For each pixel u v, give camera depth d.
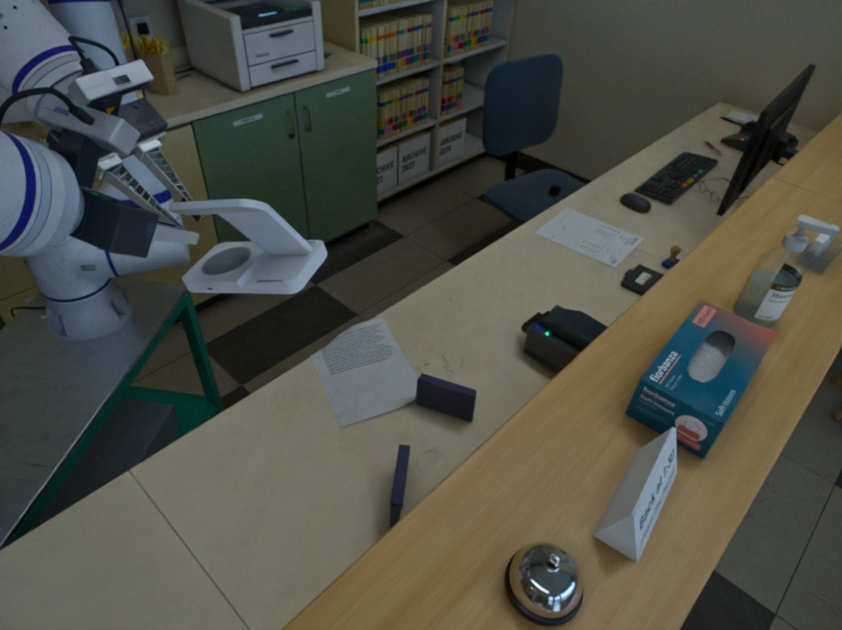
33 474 1.150
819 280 1.088
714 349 0.861
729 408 0.741
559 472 0.746
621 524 0.640
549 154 3.535
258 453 1.150
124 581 0.953
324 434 1.191
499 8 3.292
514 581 0.611
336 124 2.532
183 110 2.022
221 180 2.244
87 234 0.513
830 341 0.959
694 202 1.986
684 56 2.750
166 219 0.707
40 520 1.467
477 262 1.671
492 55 3.468
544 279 1.621
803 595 1.715
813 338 0.963
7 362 1.374
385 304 2.656
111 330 1.463
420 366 1.348
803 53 2.425
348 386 1.292
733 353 0.819
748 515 1.908
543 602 0.588
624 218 1.888
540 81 2.388
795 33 2.413
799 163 1.469
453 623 0.602
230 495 1.078
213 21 2.063
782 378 0.890
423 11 2.951
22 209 0.440
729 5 2.530
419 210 3.298
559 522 0.693
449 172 3.645
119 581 0.952
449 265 2.905
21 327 1.466
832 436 2.171
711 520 0.703
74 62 0.665
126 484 1.088
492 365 1.359
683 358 0.807
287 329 2.504
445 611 0.611
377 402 1.259
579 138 3.341
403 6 2.665
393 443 1.180
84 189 0.534
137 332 1.467
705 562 0.662
